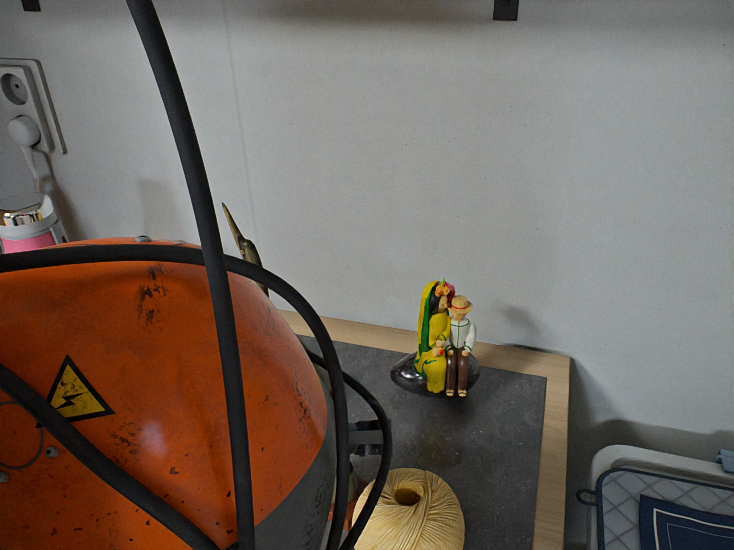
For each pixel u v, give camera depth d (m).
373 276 0.743
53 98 0.750
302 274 0.775
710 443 0.722
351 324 0.767
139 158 0.758
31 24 0.704
